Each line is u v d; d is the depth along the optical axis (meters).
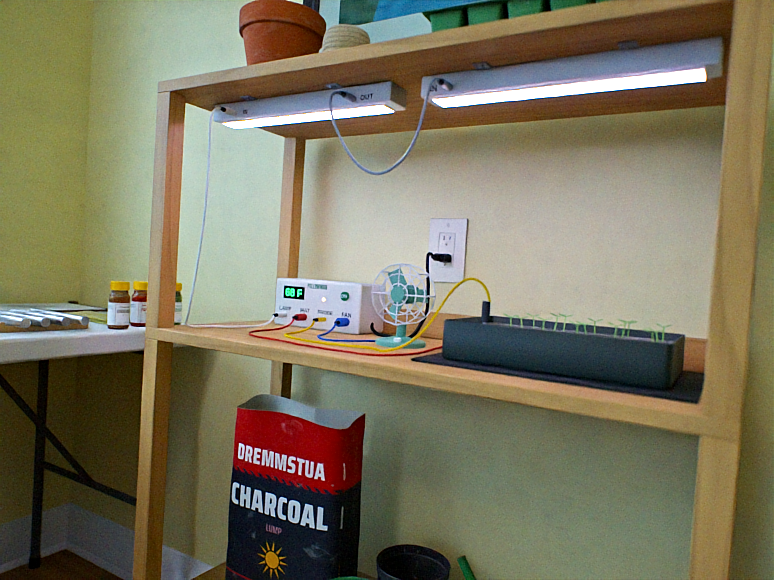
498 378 0.702
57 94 1.670
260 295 1.387
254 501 1.053
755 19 0.543
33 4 1.598
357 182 1.244
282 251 1.268
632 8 0.598
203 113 1.493
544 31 0.650
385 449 1.203
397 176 1.193
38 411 1.628
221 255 1.456
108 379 1.694
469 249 1.109
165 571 1.536
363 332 1.089
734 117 0.551
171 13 1.560
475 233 1.103
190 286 1.514
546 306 1.032
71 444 1.779
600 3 0.615
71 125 1.711
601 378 0.697
